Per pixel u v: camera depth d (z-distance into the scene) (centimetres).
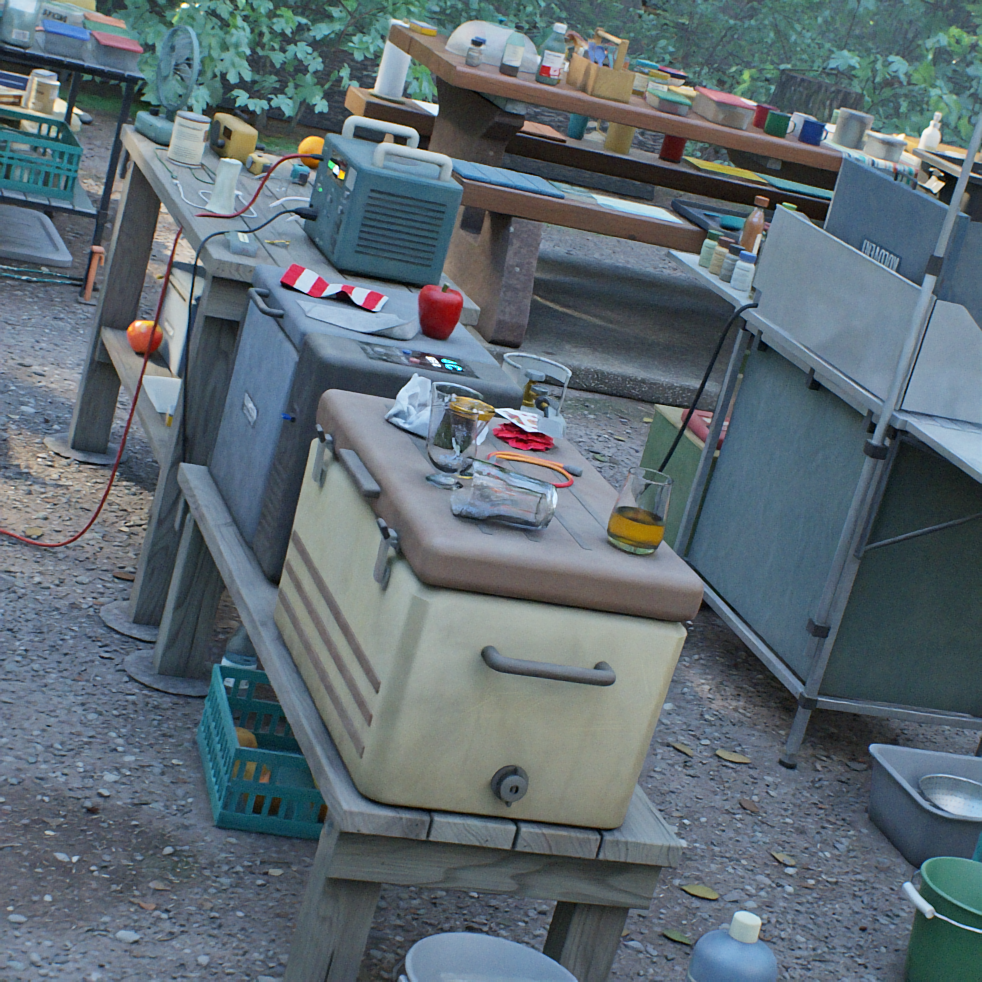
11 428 579.5
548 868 336.5
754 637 517.9
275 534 395.4
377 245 460.3
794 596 507.5
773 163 828.9
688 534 559.8
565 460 367.6
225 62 1072.0
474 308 463.9
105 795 397.4
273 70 1157.4
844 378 492.9
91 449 574.2
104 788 400.7
